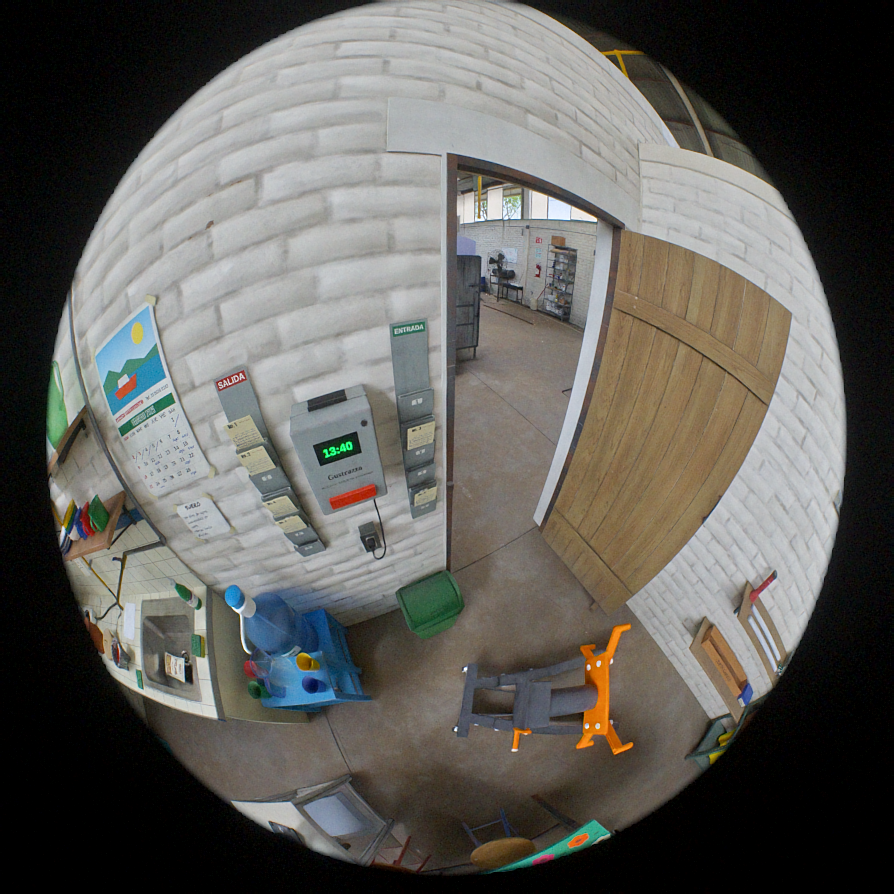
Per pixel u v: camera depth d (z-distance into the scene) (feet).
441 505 3.586
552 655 4.006
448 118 1.113
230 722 1.731
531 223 23.433
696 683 1.889
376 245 1.603
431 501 3.209
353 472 2.054
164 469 1.387
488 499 7.406
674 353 2.391
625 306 2.834
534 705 1.620
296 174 0.997
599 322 3.576
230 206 0.862
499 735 2.774
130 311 0.647
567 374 13.968
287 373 1.785
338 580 3.469
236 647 2.175
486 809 1.304
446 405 2.711
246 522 2.207
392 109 0.928
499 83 0.907
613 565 4.160
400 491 3.062
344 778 1.612
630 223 2.426
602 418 3.890
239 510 2.099
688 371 2.257
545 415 10.685
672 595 3.274
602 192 1.991
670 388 2.593
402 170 1.317
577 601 4.889
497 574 5.647
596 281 3.330
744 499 1.877
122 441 0.938
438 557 4.385
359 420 1.844
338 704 3.128
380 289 1.826
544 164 1.614
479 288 12.629
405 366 2.247
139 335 0.800
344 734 2.608
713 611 2.170
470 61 0.666
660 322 2.411
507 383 12.803
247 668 1.876
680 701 1.902
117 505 0.858
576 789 1.250
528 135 1.368
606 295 3.184
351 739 2.549
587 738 1.356
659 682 2.650
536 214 22.414
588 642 4.063
